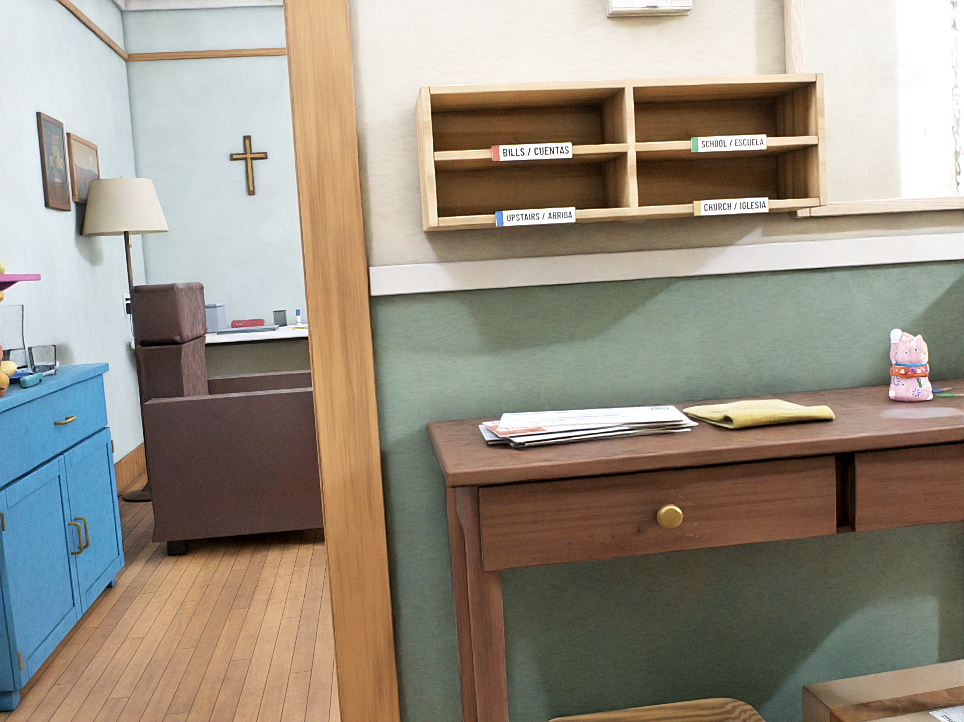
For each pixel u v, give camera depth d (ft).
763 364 4.864
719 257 4.747
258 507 11.495
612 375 4.766
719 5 4.653
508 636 4.829
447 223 4.096
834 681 4.803
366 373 4.550
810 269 4.847
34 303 12.090
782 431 3.854
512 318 4.672
